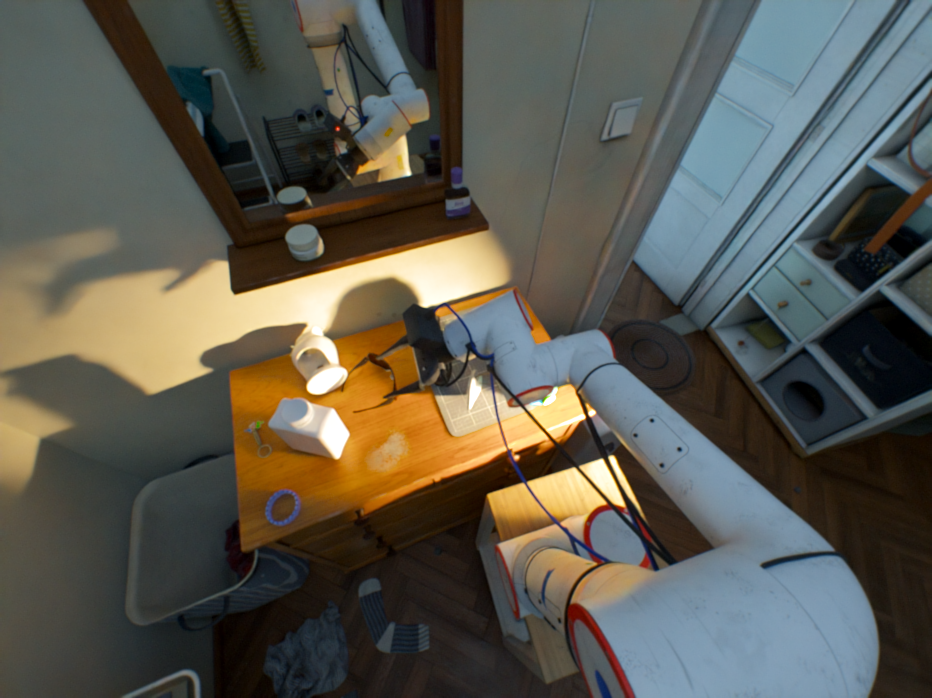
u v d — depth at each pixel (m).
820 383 1.652
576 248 1.206
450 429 0.928
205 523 1.445
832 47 1.321
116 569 1.077
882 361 1.430
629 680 0.244
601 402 0.527
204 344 0.943
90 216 0.639
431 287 1.093
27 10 0.451
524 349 0.603
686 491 0.397
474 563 1.558
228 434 1.281
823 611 0.264
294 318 0.988
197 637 1.310
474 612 1.466
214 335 0.933
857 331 1.490
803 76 1.414
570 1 0.659
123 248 0.698
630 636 0.263
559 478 0.925
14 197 0.582
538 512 0.882
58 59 0.490
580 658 0.326
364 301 1.035
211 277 0.809
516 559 0.622
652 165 1.020
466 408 0.960
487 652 1.400
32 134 0.535
